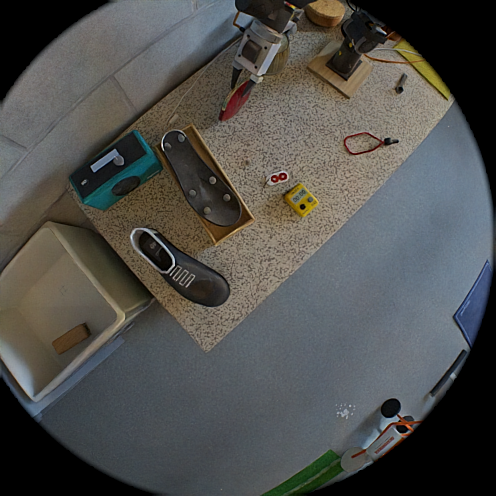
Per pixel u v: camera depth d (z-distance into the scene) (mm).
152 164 542
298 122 615
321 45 632
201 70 625
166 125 615
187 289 535
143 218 599
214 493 1384
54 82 384
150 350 1454
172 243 595
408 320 1465
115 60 447
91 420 1420
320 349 1455
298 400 1434
